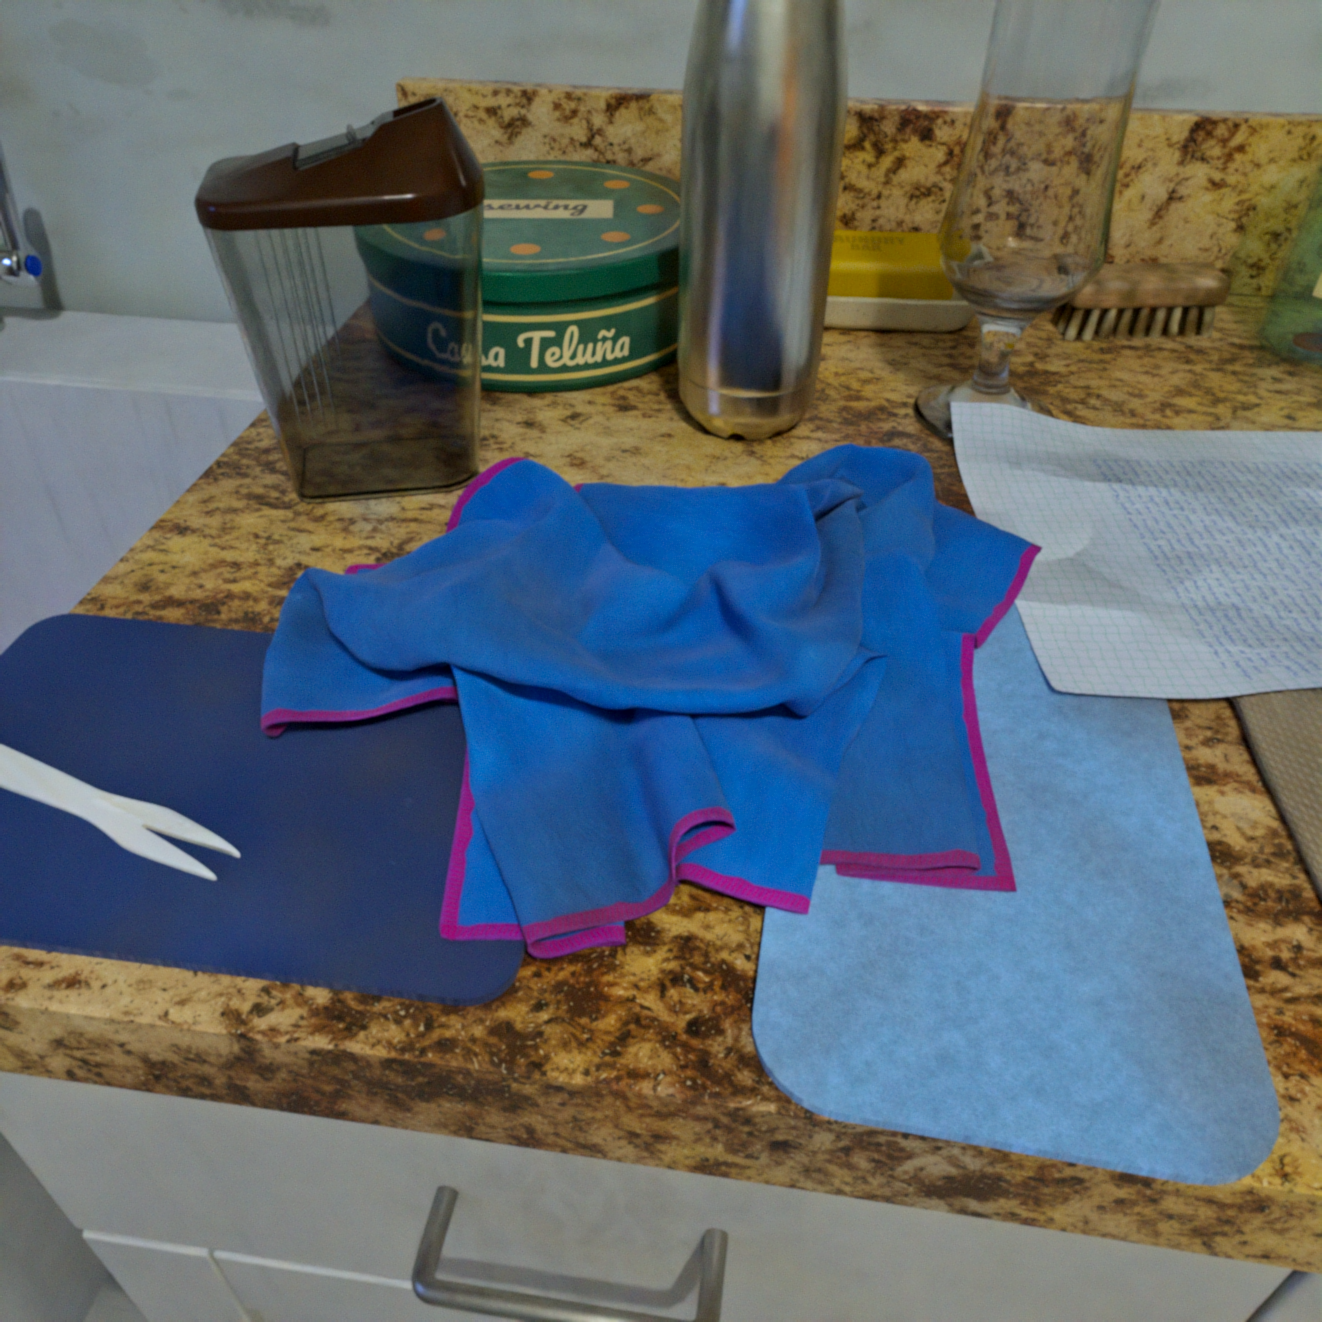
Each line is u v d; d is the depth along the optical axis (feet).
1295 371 1.944
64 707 1.203
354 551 1.472
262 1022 0.919
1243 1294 1.118
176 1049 0.947
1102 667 1.272
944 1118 0.846
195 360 2.397
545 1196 1.220
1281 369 1.951
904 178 2.173
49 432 2.379
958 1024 0.909
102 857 1.039
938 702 1.202
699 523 1.405
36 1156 1.354
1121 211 2.155
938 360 1.972
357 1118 0.982
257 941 0.966
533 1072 0.889
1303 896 1.035
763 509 1.369
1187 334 2.054
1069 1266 1.138
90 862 1.034
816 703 1.138
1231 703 1.248
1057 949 0.969
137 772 1.127
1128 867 1.042
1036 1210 0.905
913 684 1.224
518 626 1.167
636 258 1.757
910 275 2.010
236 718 1.192
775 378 1.627
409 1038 0.909
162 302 2.663
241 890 1.010
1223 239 2.161
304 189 1.296
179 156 2.428
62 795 1.090
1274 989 0.955
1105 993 0.934
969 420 1.713
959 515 1.487
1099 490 1.607
